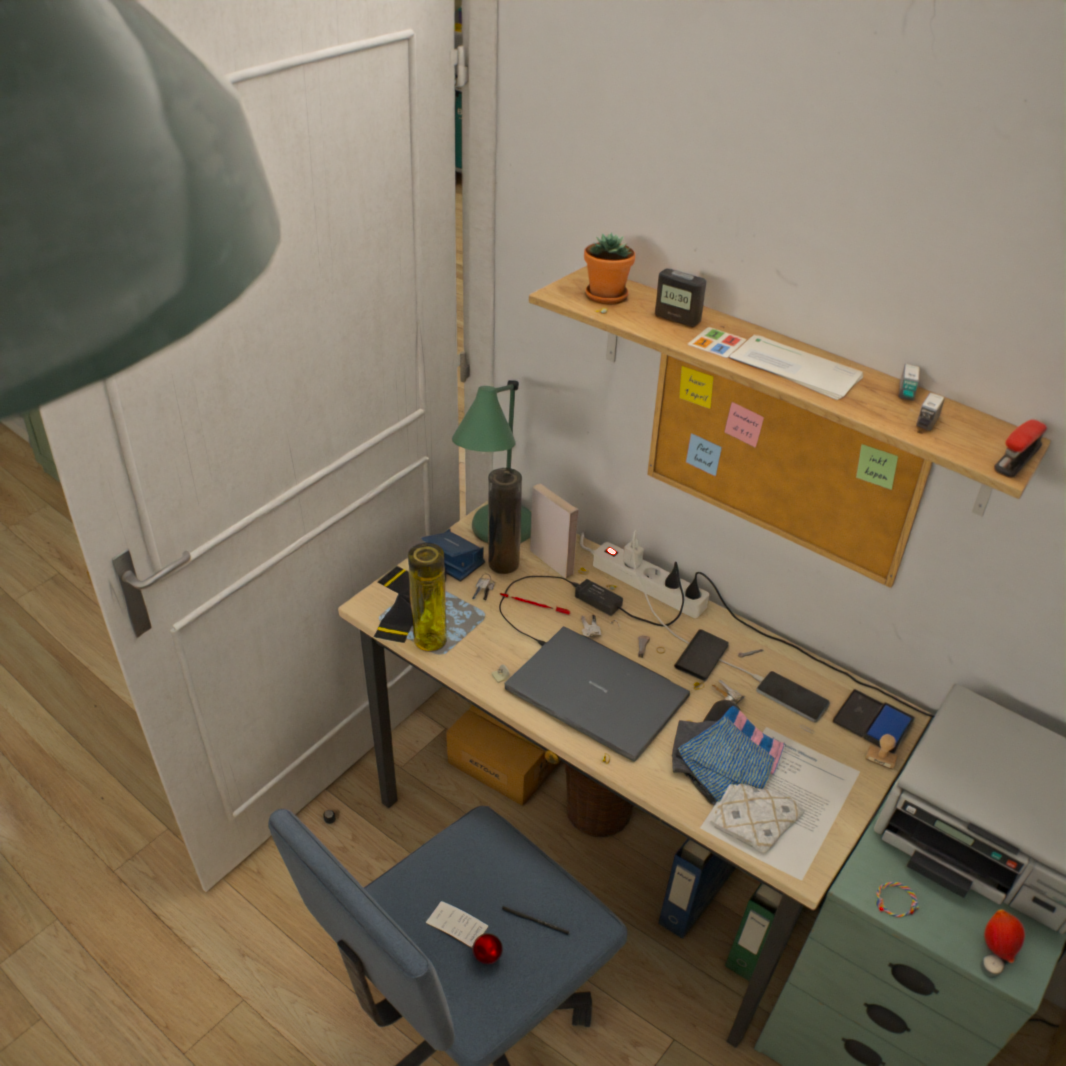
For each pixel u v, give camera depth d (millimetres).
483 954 1819
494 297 2303
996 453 1578
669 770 1916
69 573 3410
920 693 2076
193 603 2026
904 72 1472
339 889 1496
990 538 1792
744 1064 2158
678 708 2028
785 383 1723
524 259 2187
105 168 320
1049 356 1553
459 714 2980
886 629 2055
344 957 1645
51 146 308
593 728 1967
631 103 1819
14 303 305
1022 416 1637
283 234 1819
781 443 1986
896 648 2061
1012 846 1606
